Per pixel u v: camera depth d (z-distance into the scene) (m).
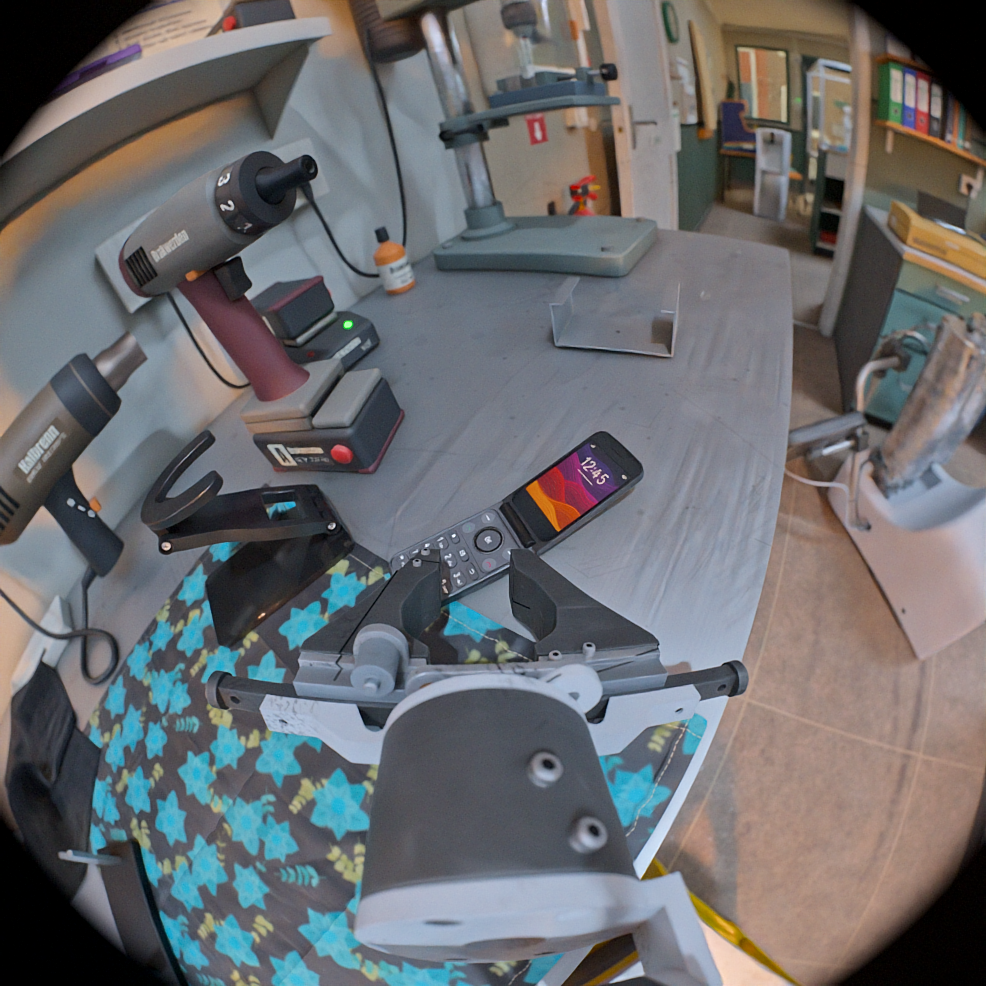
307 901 0.112
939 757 0.484
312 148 0.355
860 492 0.881
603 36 0.627
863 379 0.713
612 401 0.287
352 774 0.157
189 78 0.160
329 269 0.491
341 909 0.111
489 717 0.075
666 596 0.189
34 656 0.231
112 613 0.254
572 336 0.344
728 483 0.222
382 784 0.068
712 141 2.698
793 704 0.750
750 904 0.468
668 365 0.303
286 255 0.428
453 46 0.318
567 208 0.997
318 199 0.427
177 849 0.125
